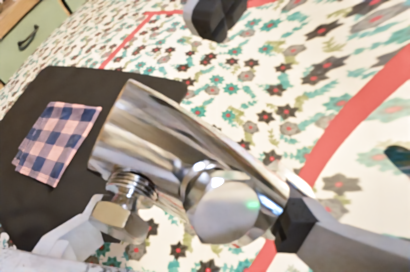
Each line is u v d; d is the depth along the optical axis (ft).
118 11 1.409
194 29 0.224
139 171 0.208
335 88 0.518
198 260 0.602
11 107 1.580
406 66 0.471
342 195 0.432
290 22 0.663
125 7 1.385
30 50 2.376
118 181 0.217
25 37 2.236
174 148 0.191
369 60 0.507
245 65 0.708
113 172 0.223
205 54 0.836
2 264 0.220
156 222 0.715
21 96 1.563
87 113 1.039
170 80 0.875
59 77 1.373
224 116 0.701
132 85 0.197
